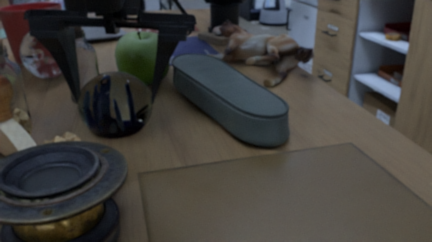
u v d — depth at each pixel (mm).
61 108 506
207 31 859
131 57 546
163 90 565
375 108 2292
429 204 313
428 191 329
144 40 556
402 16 2294
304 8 3061
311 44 3008
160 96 543
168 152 397
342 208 310
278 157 385
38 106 513
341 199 321
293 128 445
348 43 2336
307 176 353
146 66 551
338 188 336
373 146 404
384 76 2283
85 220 255
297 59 588
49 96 546
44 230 242
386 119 2190
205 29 963
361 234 282
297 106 505
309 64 3075
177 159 384
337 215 303
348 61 2357
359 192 330
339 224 293
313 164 372
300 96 538
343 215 302
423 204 313
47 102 526
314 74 2804
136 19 423
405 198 321
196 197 326
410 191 330
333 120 464
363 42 2303
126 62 551
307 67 3114
